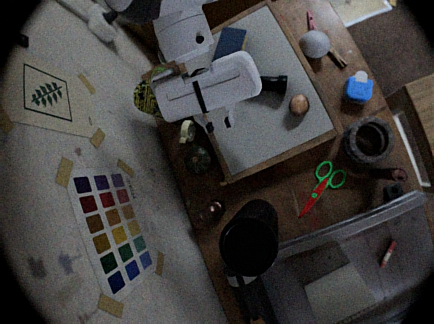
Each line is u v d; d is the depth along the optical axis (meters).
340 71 0.505
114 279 0.295
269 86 0.458
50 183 0.261
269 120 0.486
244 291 0.386
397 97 0.478
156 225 0.449
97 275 0.272
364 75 0.461
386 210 0.420
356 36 1.243
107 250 0.306
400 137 0.464
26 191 0.226
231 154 0.506
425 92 0.418
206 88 0.365
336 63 0.508
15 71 0.251
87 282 0.255
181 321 0.391
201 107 0.383
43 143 0.271
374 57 1.213
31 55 0.287
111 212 0.345
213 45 0.528
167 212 0.509
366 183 0.482
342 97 0.502
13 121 0.235
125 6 0.194
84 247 0.273
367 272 0.444
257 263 0.303
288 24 0.541
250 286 0.422
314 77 0.463
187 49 0.312
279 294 0.493
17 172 0.222
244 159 0.498
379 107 0.479
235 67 0.337
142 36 0.740
